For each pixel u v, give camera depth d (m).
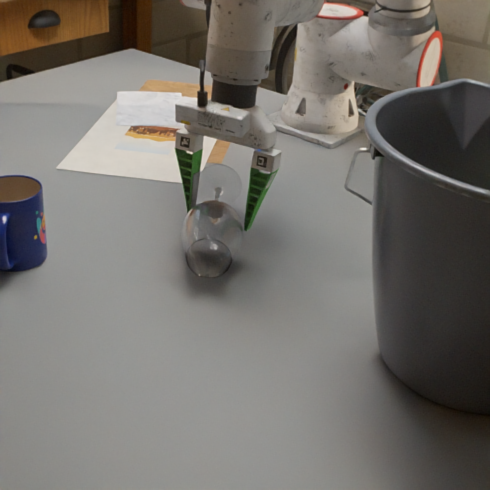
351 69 1.348
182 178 1.017
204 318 0.913
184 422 0.758
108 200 1.164
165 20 3.116
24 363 0.821
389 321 0.787
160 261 1.019
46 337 0.863
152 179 1.233
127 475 0.693
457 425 0.774
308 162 1.331
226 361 0.845
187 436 0.741
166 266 1.009
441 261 0.685
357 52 1.325
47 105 1.503
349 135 1.425
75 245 1.042
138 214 1.130
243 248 1.061
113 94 1.578
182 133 0.991
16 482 0.677
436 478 0.710
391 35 1.267
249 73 0.911
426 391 0.788
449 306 0.704
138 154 1.314
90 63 1.754
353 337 0.896
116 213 1.129
